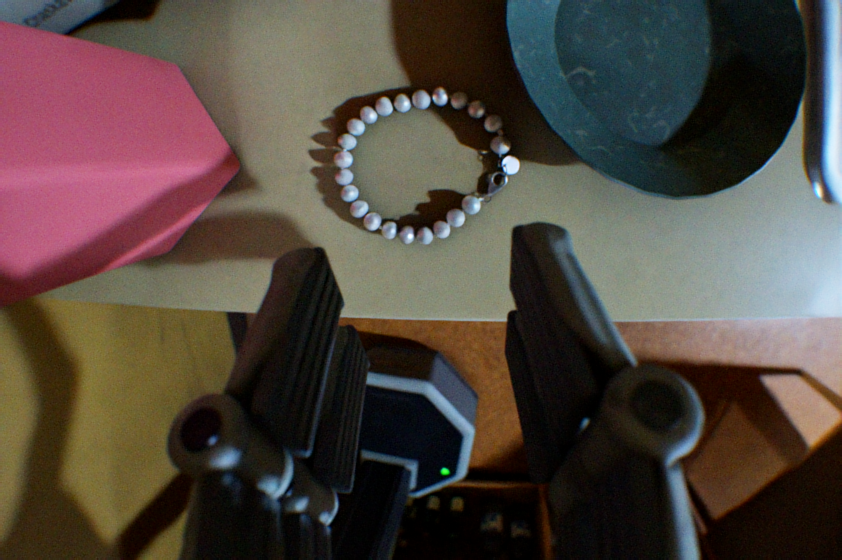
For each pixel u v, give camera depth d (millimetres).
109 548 600
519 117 128
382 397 953
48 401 535
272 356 62
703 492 1133
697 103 106
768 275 121
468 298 154
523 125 128
